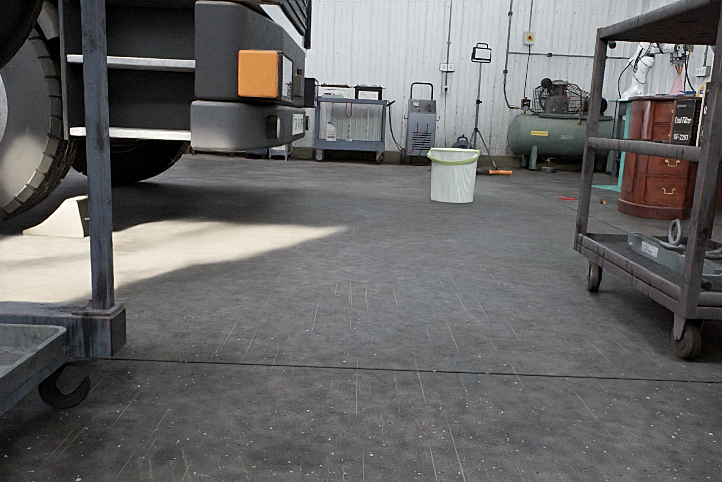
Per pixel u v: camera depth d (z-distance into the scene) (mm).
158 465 1023
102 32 1085
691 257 1495
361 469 1038
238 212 3597
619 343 1701
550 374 1469
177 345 1542
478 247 2911
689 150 1525
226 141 2521
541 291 2194
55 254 2407
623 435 1193
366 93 7843
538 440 1160
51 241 2628
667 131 3985
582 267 2597
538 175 7160
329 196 4484
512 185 5876
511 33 8011
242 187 4777
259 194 4419
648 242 2023
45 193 2798
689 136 1660
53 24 2433
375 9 7940
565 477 1042
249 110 2587
